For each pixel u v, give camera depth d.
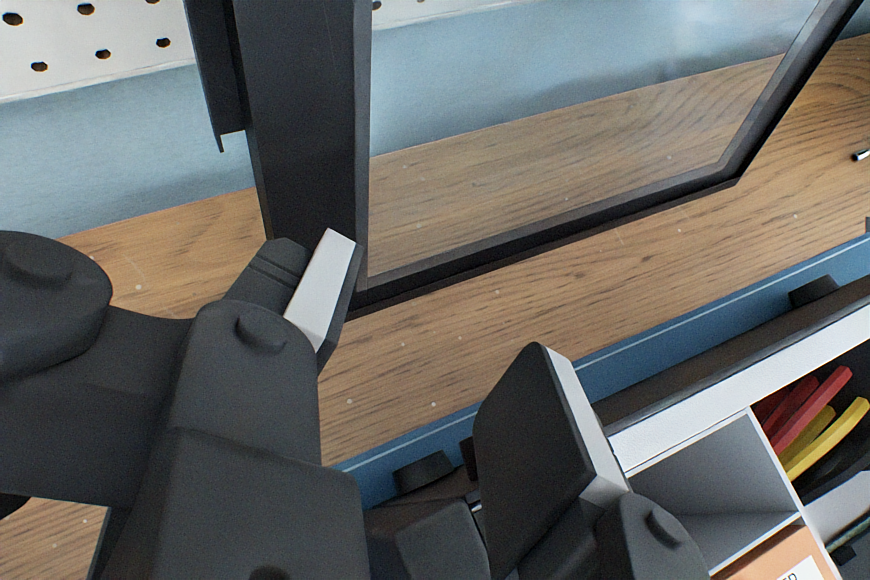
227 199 0.383
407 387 0.369
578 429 0.083
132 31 0.247
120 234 0.360
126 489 0.055
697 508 0.256
